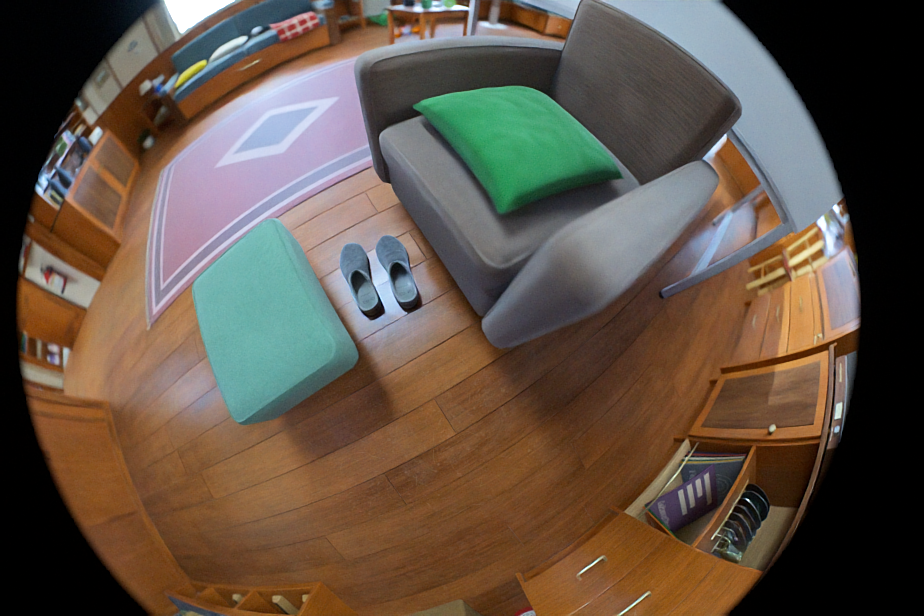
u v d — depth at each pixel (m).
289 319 0.467
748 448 0.315
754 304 0.797
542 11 1.478
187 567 0.380
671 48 0.176
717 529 0.216
